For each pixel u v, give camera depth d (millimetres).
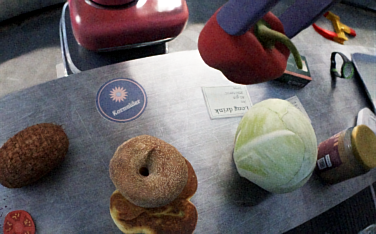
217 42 199
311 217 519
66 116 498
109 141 498
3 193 452
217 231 488
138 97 522
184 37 1647
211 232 486
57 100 503
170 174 393
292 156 379
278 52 207
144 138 403
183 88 541
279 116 390
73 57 770
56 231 452
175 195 399
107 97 514
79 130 495
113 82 523
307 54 624
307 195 528
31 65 1473
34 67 1472
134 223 428
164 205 437
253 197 511
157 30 678
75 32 653
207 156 516
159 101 528
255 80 218
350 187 551
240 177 516
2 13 1351
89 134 496
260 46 189
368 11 2285
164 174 394
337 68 635
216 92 547
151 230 428
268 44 205
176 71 549
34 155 397
